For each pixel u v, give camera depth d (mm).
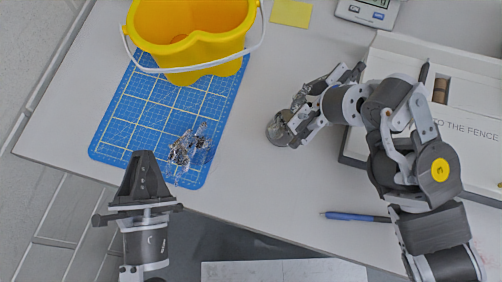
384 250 595
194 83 697
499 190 553
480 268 433
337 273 985
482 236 603
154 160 497
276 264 993
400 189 457
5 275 764
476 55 595
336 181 635
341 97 480
